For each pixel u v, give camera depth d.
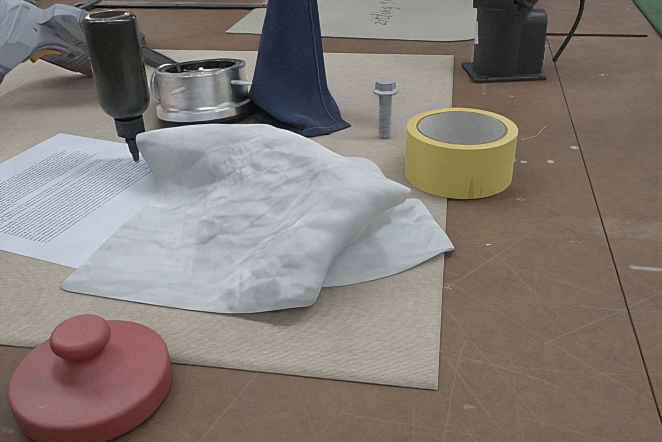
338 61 0.949
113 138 0.723
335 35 1.072
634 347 0.408
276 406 0.374
